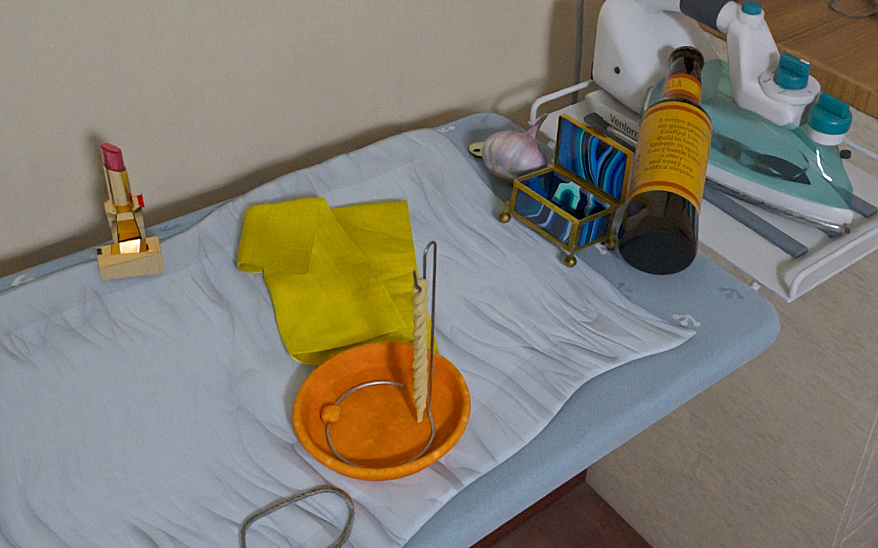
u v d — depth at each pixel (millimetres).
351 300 758
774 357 1297
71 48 822
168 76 886
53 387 678
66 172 869
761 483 1401
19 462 630
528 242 836
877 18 1192
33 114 828
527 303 777
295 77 971
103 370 692
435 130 965
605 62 990
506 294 784
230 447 648
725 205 928
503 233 844
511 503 641
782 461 1353
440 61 1083
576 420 690
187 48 885
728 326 779
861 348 1184
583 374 716
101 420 659
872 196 971
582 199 843
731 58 913
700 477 1500
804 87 888
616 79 984
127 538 593
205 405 674
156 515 607
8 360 694
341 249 805
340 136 1041
